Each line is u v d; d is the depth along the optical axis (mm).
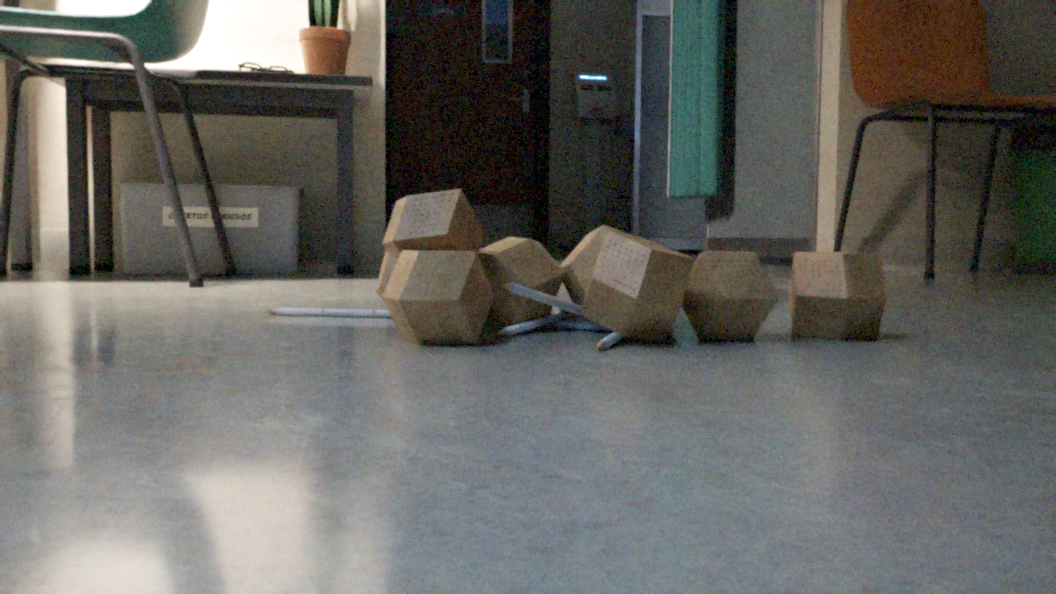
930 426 450
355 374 599
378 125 2352
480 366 641
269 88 2018
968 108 2230
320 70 2126
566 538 278
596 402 506
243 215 1991
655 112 4633
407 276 746
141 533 279
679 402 509
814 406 500
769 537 281
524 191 6192
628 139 6201
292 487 331
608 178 6191
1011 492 333
